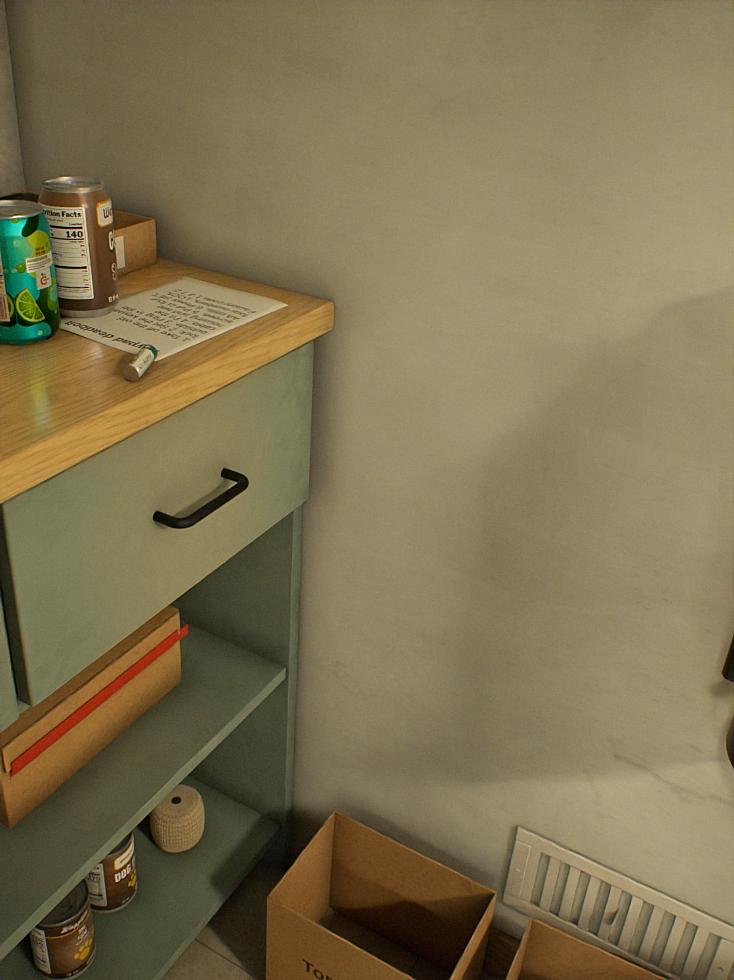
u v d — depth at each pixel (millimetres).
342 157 938
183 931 1241
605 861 1144
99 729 1089
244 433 950
